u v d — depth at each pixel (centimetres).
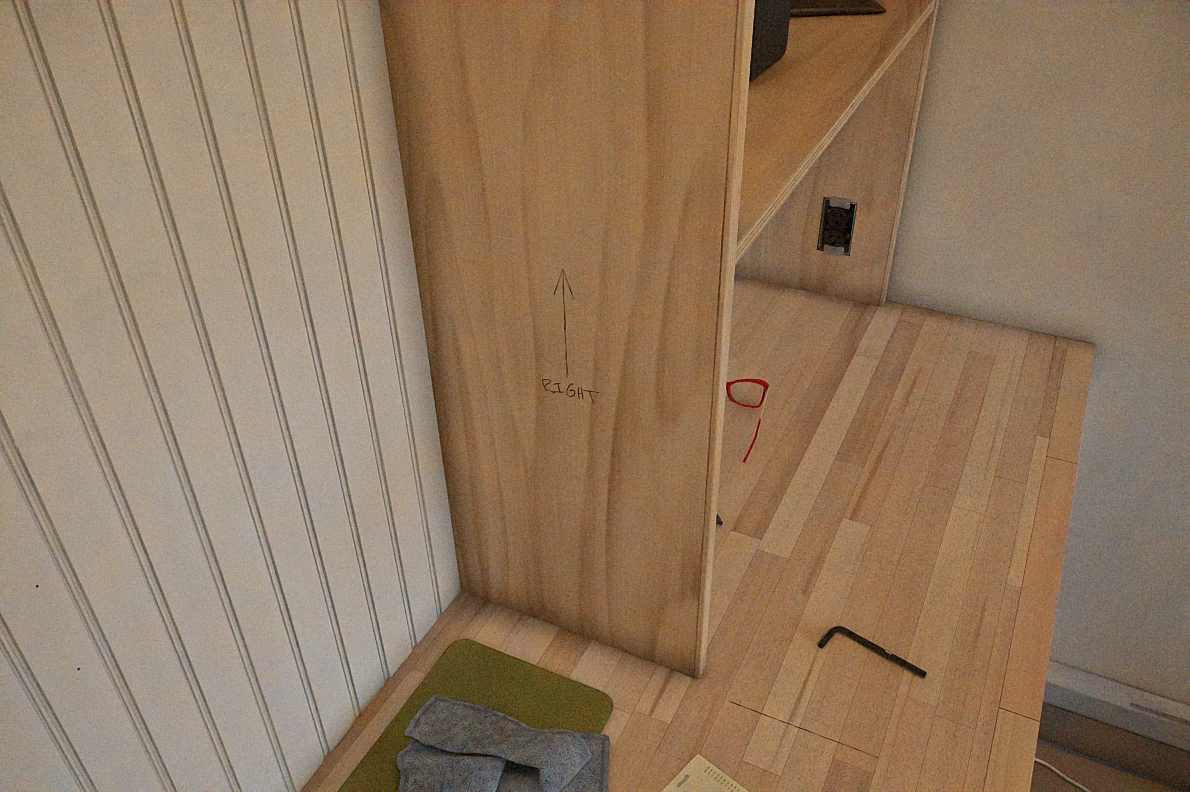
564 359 88.4
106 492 64.7
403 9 76.2
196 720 78.5
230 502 75.8
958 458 133.3
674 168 73.0
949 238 157.1
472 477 103.4
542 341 88.4
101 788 70.9
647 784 94.7
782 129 96.8
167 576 71.6
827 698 102.2
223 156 66.6
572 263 82.1
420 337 94.3
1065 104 139.2
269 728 88.1
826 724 99.7
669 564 96.8
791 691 103.1
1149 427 159.0
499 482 101.9
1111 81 135.0
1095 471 167.5
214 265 68.3
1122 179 141.0
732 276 77.3
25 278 55.9
